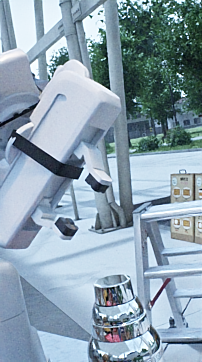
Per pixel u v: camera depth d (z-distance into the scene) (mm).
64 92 475
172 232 4701
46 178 474
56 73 504
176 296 2282
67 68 497
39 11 8670
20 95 515
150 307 1920
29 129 494
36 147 479
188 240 4453
